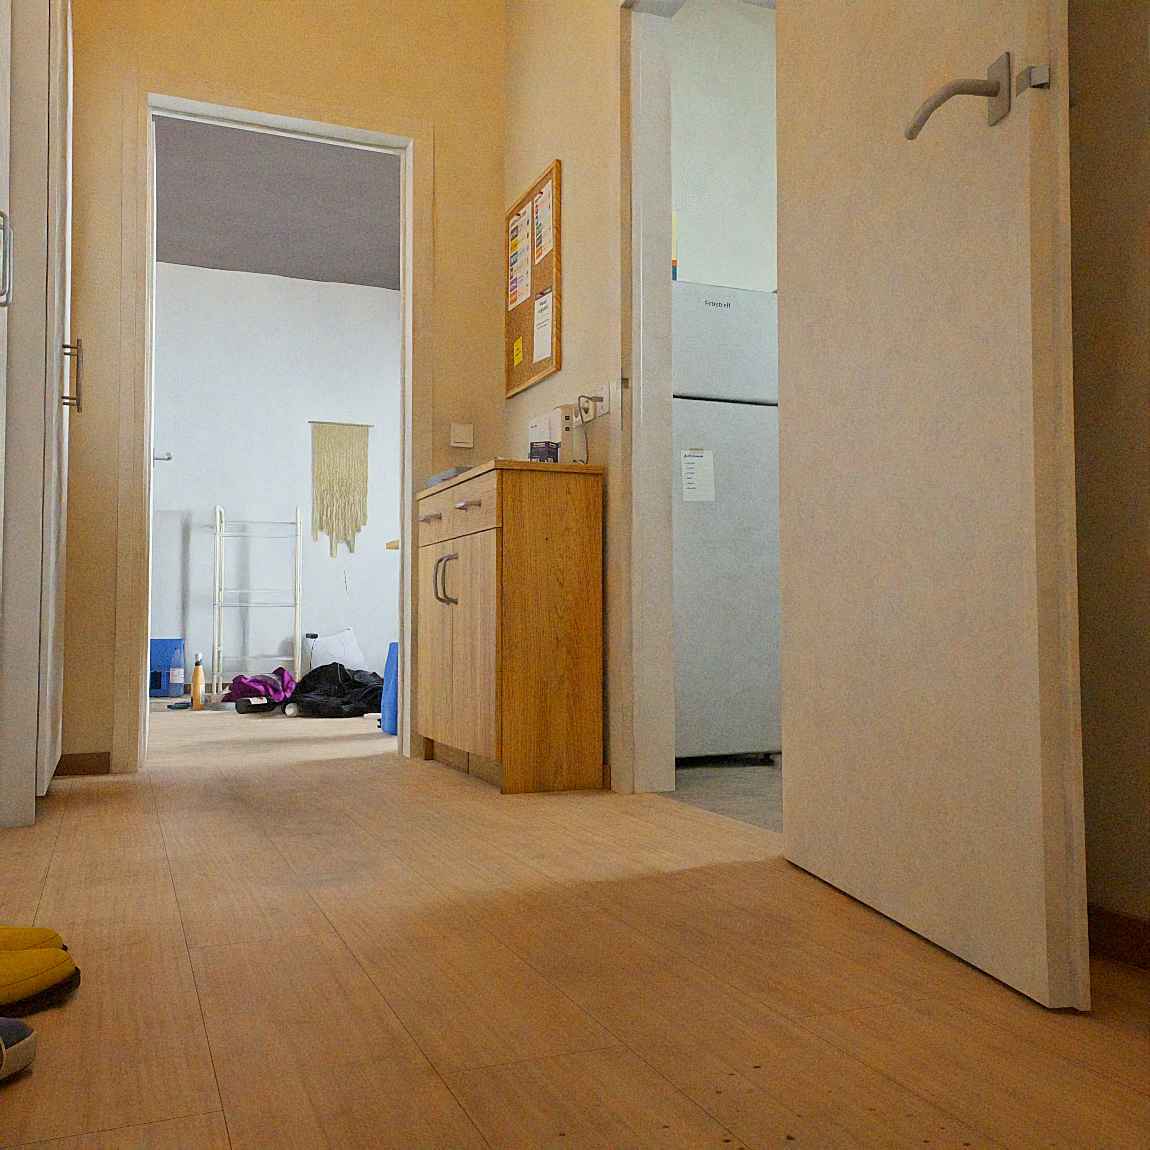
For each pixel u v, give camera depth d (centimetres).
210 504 718.2
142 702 336.8
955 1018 121.3
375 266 722.5
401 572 368.3
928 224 149.7
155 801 271.4
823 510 183.3
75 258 328.4
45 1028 119.2
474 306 373.9
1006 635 130.5
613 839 220.9
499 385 375.9
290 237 669.3
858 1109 98.6
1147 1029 118.6
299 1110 98.5
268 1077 105.7
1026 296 127.2
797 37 197.1
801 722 192.1
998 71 132.5
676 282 329.3
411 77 369.5
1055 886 123.2
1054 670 124.5
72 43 321.4
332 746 392.4
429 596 341.2
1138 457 142.2
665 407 289.9
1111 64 147.7
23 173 244.7
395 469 764.8
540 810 255.6
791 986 131.5
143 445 331.5
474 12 378.9
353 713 515.2
